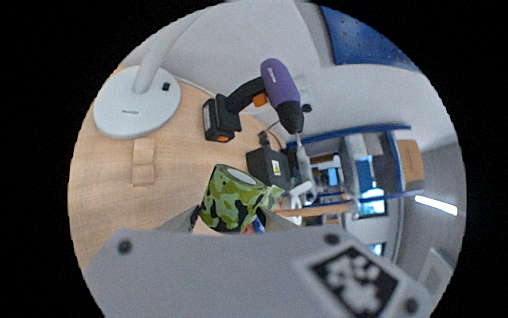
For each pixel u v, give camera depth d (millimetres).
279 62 130
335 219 2578
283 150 611
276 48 132
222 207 93
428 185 866
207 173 241
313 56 149
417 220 1297
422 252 909
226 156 296
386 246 2328
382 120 424
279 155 428
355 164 672
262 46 124
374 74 136
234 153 324
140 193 116
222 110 202
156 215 139
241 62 168
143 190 121
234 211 96
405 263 1517
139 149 97
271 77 140
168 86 110
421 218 1140
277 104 160
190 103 190
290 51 141
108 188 64
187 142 197
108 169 62
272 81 142
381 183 878
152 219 131
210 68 160
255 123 447
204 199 100
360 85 220
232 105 202
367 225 2658
